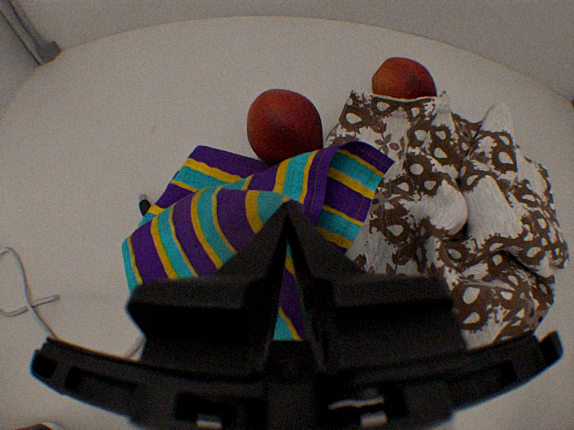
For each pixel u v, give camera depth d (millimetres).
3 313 192
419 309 50
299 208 120
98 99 304
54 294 209
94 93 311
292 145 197
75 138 281
